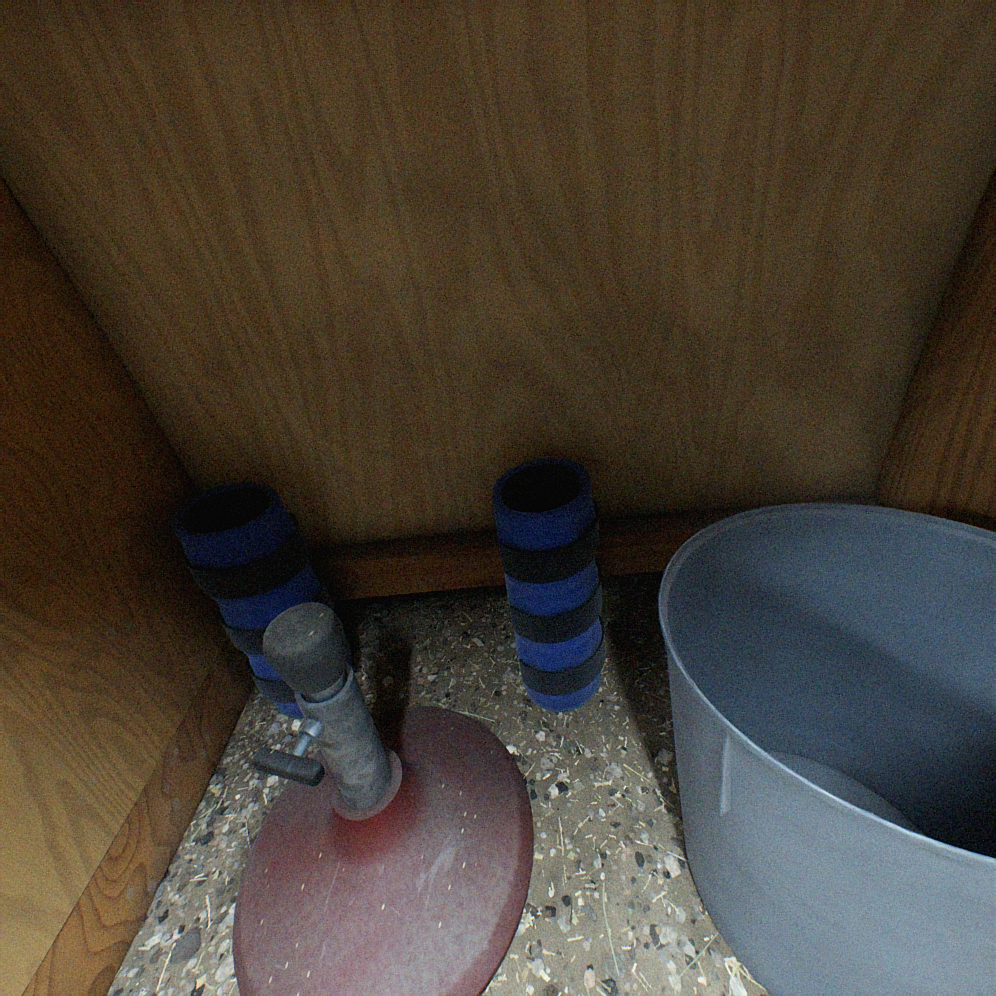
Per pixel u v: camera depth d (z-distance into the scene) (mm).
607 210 570
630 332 636
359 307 625
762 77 520
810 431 706
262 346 652
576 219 574
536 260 595
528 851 609
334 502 774
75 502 584
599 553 767
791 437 711
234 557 628
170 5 504
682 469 738
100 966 595
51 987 550
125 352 661
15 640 518
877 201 572
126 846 620
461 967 538
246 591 650
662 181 558
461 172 554
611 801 657
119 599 623
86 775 577
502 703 770
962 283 594
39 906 536
